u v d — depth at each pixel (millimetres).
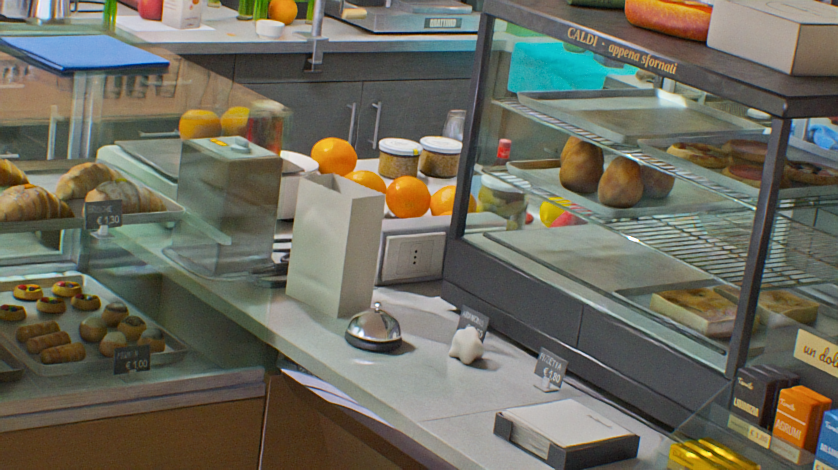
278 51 4840
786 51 2509
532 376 2727
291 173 3293
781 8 2585
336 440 2850
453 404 2581
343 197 2817
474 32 5323
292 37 4904
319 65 4954
